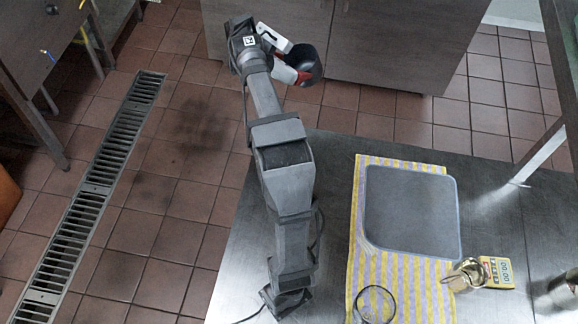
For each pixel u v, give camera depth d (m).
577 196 1.110
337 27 2.005
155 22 2.675
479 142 2.256
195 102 2.339
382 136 2.257
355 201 1.076
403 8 1.857
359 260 0.993
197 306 1.757
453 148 2.230
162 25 2.662
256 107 0.704
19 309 1.728
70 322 1.708
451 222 1.052
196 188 2.052
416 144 2.235
